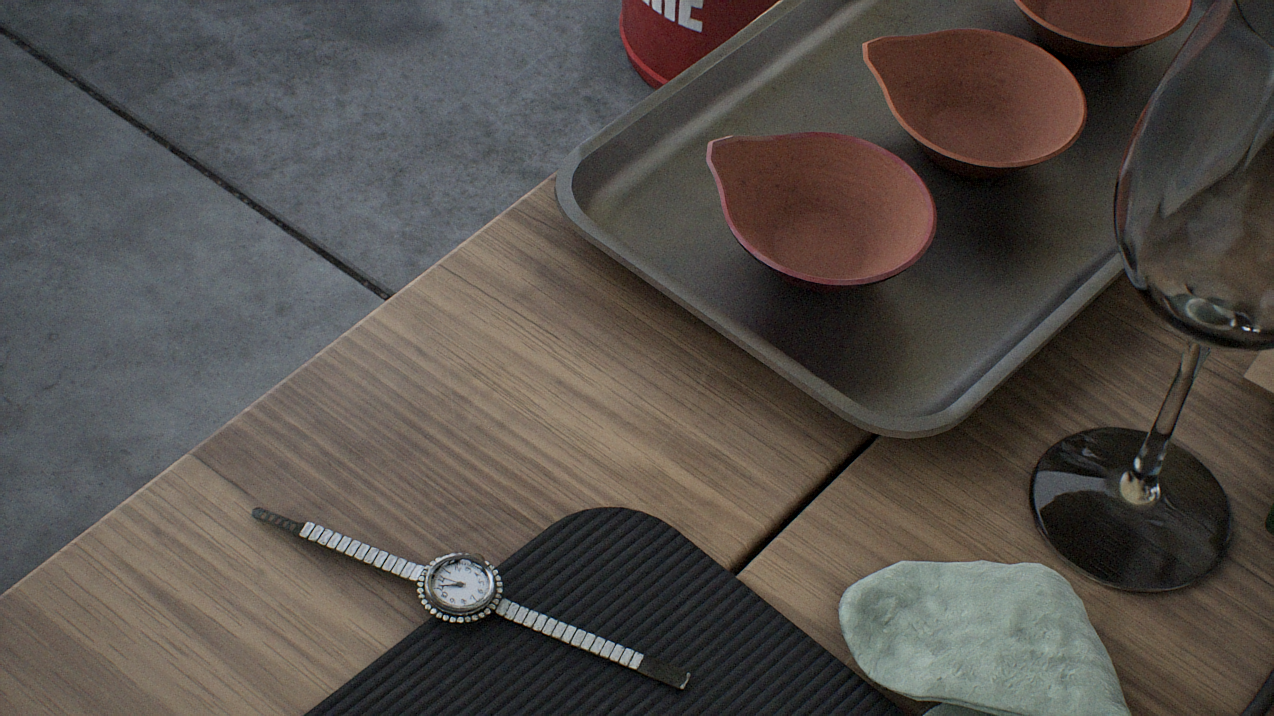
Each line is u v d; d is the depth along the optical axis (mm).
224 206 1917
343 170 1958
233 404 1777
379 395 768
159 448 1742
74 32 2041
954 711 696
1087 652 694
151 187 1923
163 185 1926
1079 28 916
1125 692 717
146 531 723
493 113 2022
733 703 697
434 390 772
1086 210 858
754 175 825
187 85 2009
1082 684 682
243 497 735
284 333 1830
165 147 1964
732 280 818
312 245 1903
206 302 1844
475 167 1975
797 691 702
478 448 757
